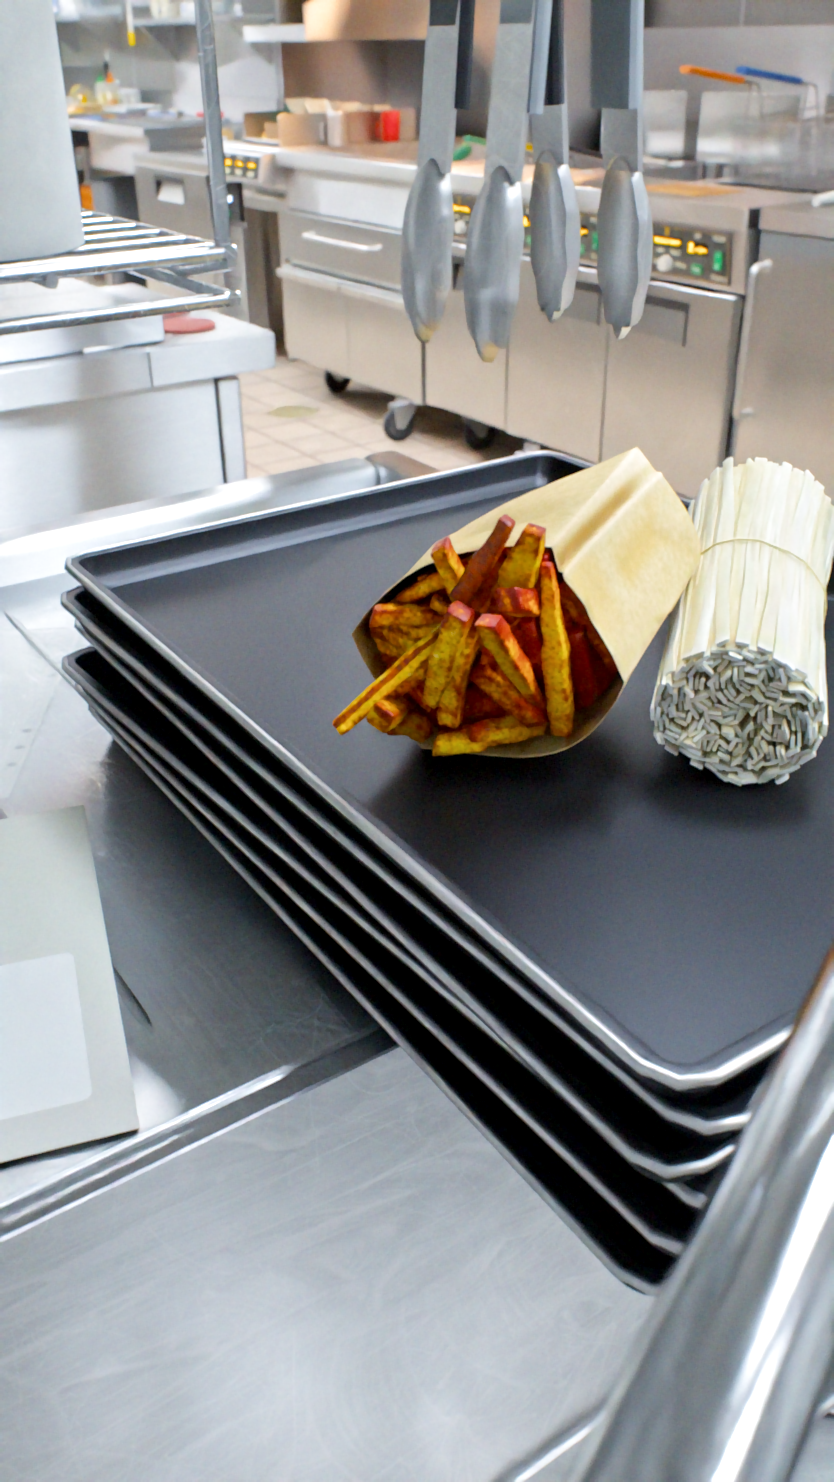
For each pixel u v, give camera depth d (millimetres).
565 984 354
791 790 475
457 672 457
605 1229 401
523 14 384
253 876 544
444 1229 553
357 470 1036
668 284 3140
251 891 570
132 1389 475
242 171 4637
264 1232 482
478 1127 419
